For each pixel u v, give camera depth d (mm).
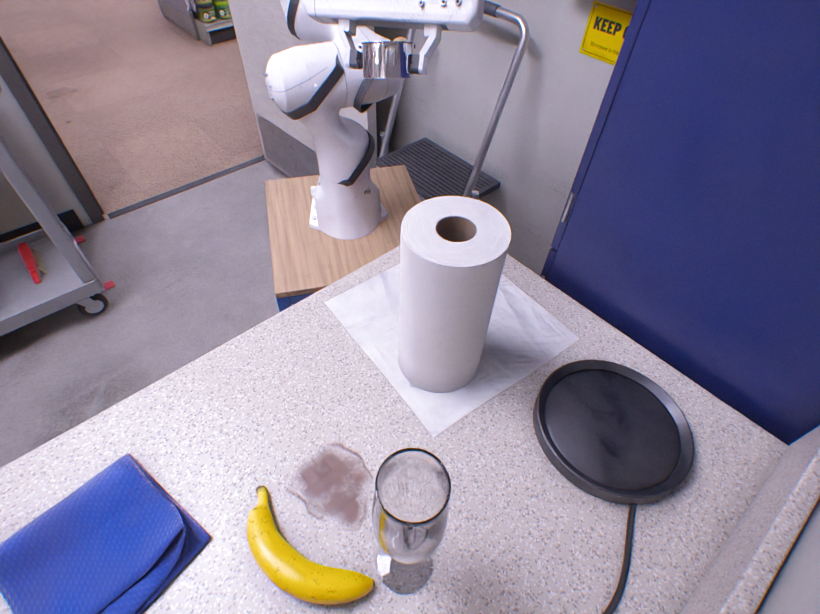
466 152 1797
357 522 506
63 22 3801
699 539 503
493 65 1513
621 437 560
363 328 678
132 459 528
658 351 677
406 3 496
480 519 511
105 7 4047
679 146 521
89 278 1709
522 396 611
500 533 502
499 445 566
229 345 655
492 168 1734
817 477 458
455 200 502
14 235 2029
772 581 410
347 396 606
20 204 1979
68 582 456
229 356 643
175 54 3471
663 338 660
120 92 3064
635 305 668
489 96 1585
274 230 1087
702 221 541
